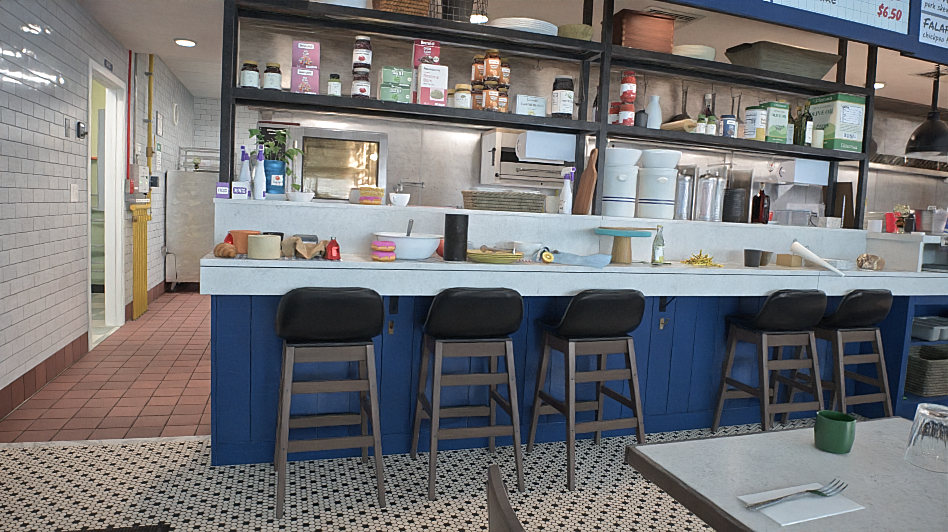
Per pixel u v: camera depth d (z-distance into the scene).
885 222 3.631
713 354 3.185
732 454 1.005
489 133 5.608
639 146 6.405
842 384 3.000
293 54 2.531
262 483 2.349
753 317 3.010
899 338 3.294
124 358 4.001
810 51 3.267
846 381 3.512
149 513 2.061
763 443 1.060
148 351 4.222
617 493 2.417
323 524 2.073
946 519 0.786
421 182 5.736
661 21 3.026
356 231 2.637
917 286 3.202
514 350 2.832
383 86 2.656
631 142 6.246
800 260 3.145
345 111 2.798
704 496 0.850
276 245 2.213
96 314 5.373
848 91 3.423
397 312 2.639
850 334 3.085
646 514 2.250
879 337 3.140
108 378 3.546
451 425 2.775
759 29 3.635
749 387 2.938
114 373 3.660
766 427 2.803
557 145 3.178
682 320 3.102
